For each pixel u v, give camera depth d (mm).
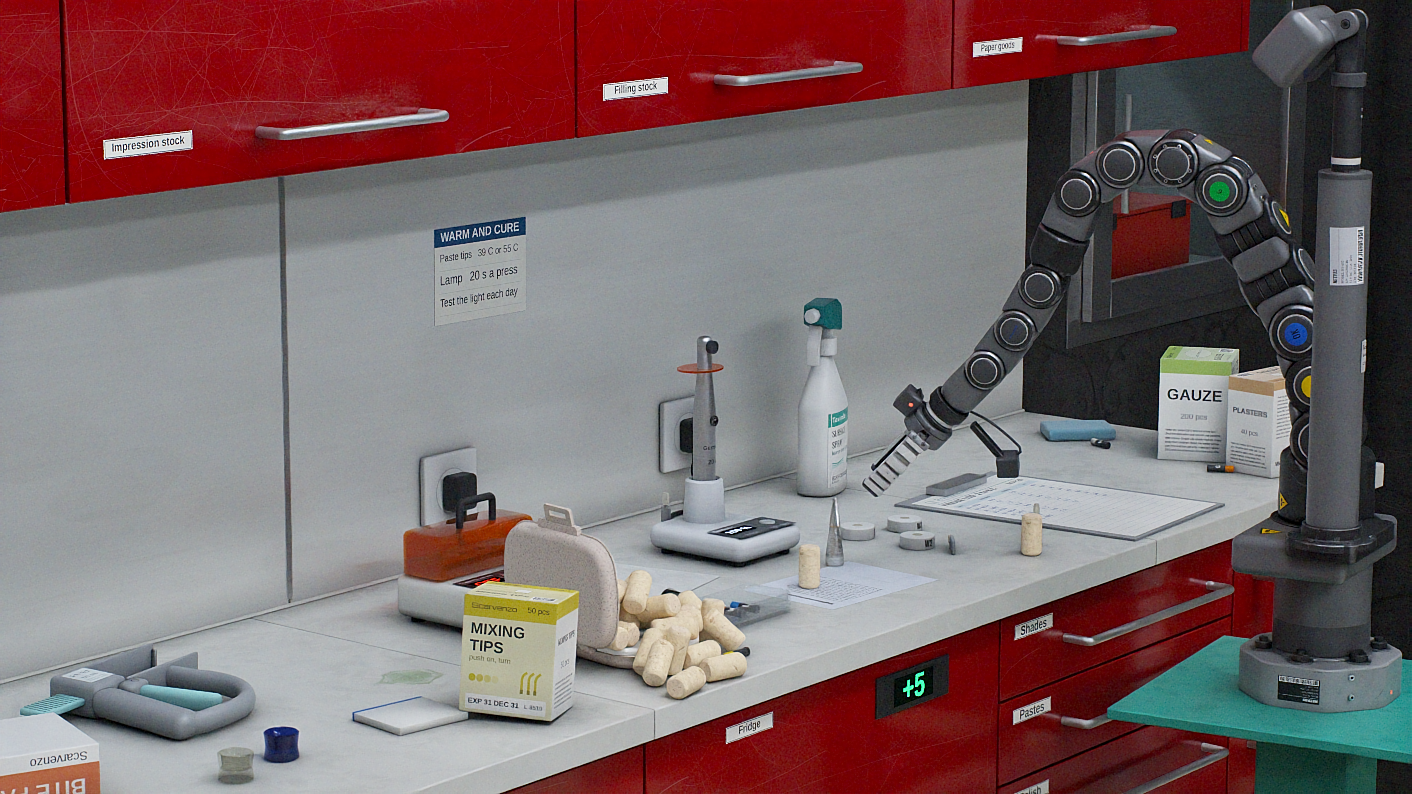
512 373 3775
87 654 3328
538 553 3315
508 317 3758
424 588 3449
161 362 3359
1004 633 3647
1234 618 4044
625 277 3910
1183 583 3938
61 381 3260
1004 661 3653
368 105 3073
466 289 3698
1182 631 3950
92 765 2857
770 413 4160
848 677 3426
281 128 2952
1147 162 3476
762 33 3517
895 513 3985
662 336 3976
